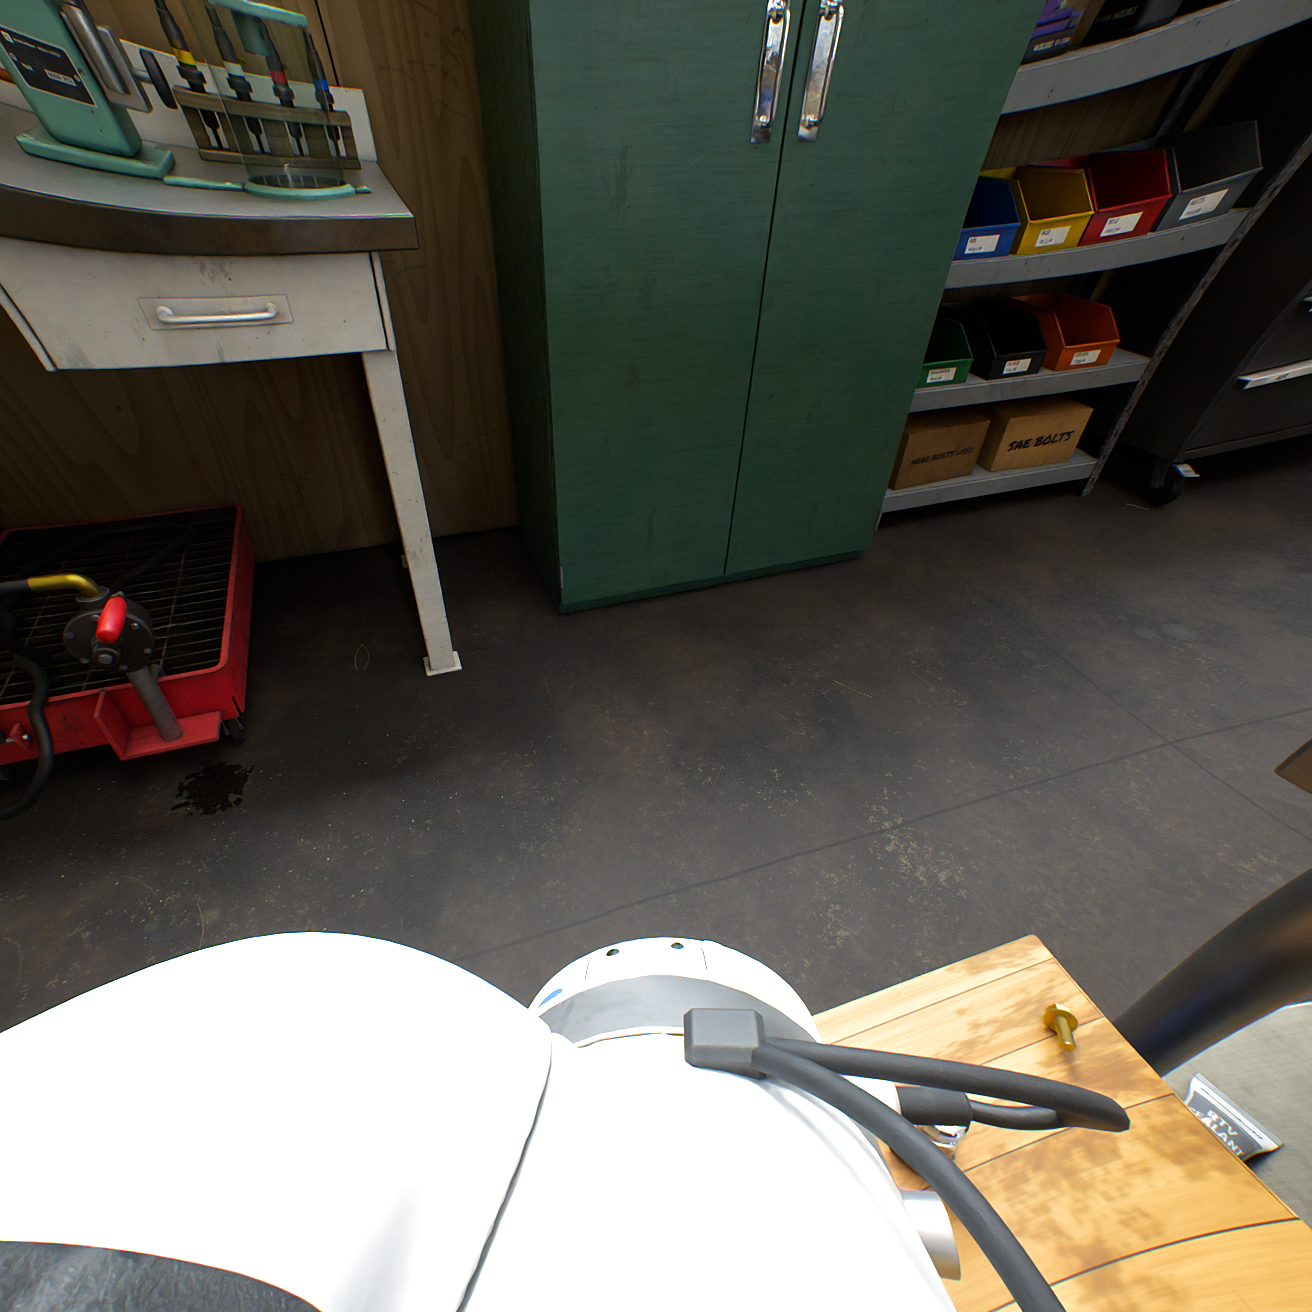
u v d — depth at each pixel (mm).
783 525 1858
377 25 1396
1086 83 1556
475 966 1120
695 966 165
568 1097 71
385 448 1290
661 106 1198
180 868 1244
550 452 1538
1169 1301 379
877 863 1276
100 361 1062
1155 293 2175
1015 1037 454
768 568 1964
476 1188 58
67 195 947
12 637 1182
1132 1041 614
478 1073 66
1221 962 531
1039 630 1807
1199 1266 389
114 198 979
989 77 1357
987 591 1935
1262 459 2567
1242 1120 754
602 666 1670
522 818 1334
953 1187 82
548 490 1635
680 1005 121
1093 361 2051
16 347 1520
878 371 1660
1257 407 2166
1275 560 2069
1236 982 527
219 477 1784
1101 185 1935
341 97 1400
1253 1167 733
